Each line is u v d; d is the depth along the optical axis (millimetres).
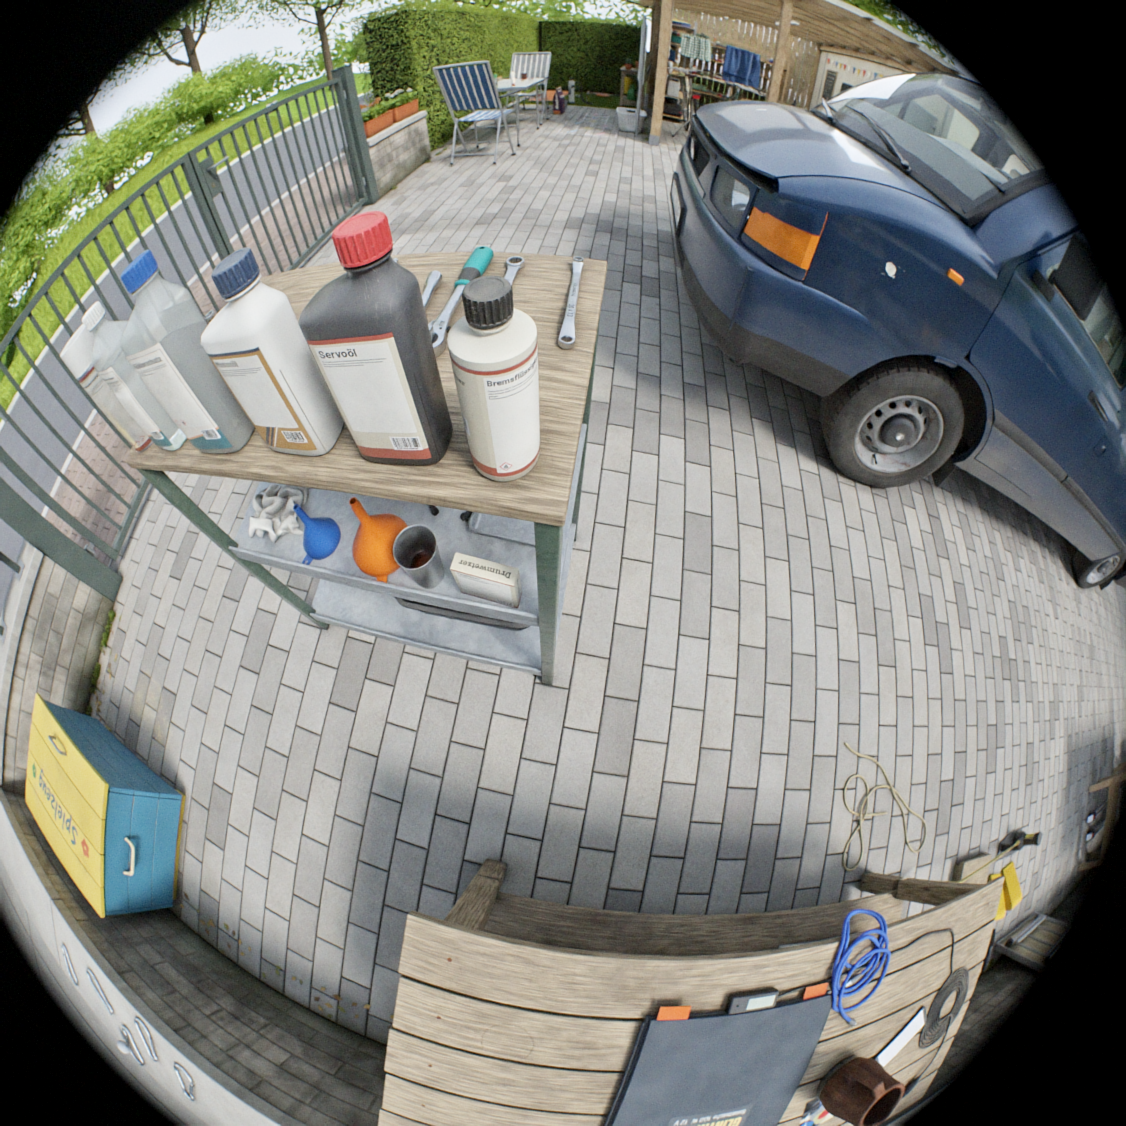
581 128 3601
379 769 1079
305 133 1565
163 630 1235
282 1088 357
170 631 1232
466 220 2297
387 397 330
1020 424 744
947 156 412
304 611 1096
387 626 1137
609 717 1132
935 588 1238
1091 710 807
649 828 1008
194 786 1015
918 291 668
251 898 886
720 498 1396
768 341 1082
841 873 886
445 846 999
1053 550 1287
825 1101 212
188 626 1241
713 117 1062
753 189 782
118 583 1295
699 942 722
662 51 2206
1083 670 936
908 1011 291
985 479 1089
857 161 610
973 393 956
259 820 995
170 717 1104
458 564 658
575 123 3758
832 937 670
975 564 1272
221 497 1460
